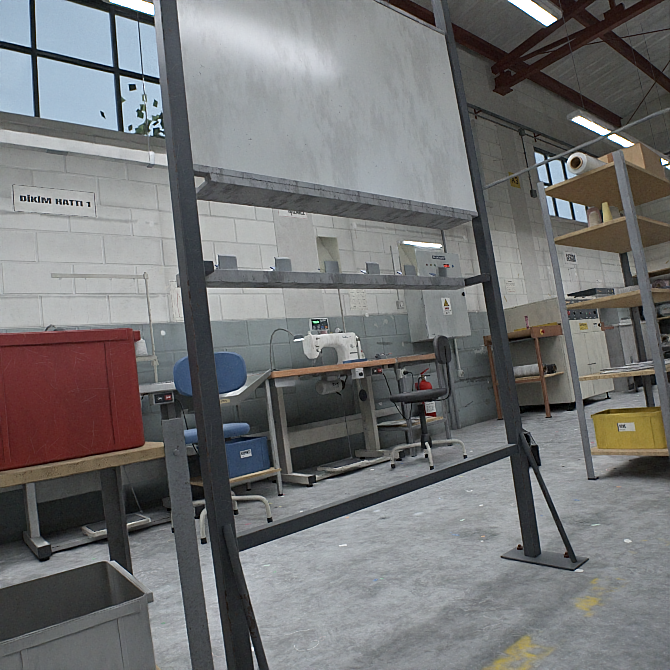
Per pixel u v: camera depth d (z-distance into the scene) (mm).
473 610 1326
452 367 5358
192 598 803
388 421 4374
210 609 1562
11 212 3024
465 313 5257
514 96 7160
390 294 4952
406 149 1520
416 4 5675
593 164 2407
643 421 2305
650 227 2500
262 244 4126
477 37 6412
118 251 3397
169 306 3562
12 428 733
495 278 1684
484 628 1224
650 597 1237
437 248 5452
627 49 7186
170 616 1543
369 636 1268
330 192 1298
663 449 2242
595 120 4829
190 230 1033
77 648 752
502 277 6211
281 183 1206
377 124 1456
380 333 4785
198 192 1141
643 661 986
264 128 1203
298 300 4256
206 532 2498
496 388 5506
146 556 2212
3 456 720
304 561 1897
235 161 1139
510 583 1455
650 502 1974
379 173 1429
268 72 1237
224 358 2445
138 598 816
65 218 3216
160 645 1357
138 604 811
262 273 1232
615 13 5597
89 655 760
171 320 3556
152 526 2763
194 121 1089
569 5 6046
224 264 1188
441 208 1576
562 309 2528
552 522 1929
